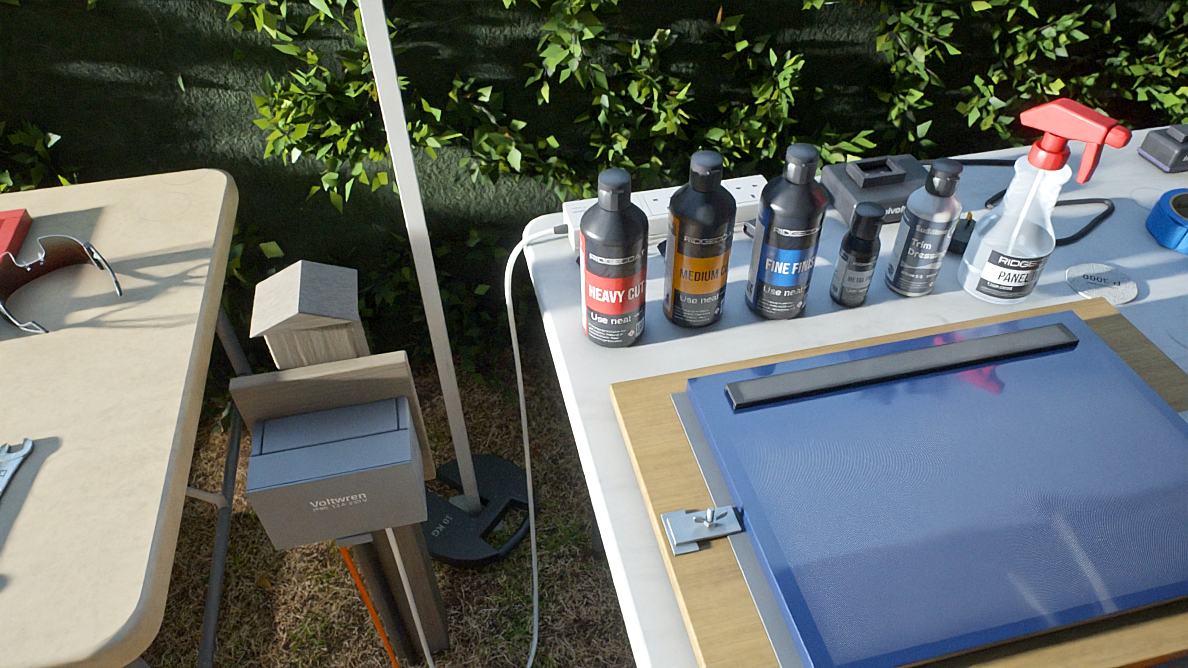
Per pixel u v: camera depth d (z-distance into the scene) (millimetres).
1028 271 853
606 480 724
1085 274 923
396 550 1003
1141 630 587
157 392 813
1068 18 1512
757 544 628
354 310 839
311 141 1388
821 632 569
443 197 1545
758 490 660
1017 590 591
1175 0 1615
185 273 957
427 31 1324
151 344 866
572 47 1281
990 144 1687
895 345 784
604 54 1421
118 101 1288
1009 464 675
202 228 1025
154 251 991
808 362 769
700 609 605
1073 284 911
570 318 886
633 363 833
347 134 1373
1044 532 626
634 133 1509
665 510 671
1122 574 599
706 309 849
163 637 1396
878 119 1652
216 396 1655
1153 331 856
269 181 1441
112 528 694
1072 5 1571
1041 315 813
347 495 848
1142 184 1066
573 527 1540
